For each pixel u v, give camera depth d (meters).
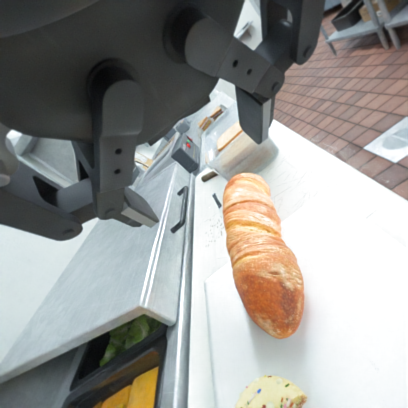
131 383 0.397
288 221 0.336
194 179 0.842
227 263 0.377
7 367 0.413
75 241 0.830
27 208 0.074
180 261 0.454
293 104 3.032
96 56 0.055
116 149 0.075
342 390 0.175
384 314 0.186
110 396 0.422
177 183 0.705
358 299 0.205
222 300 0.330
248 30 3.980
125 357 0.391
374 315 0.190
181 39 0.057
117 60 0.057
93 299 0.411
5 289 0.585
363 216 0.255
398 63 1.939
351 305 0.206
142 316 0.467
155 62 0.064
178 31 0.057
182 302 0.377
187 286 0.413
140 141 0.083
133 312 0.327
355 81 2.259
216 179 0.668
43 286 0.656
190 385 0.278
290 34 0.098
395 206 0.236
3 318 0.546
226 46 0.065
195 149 1.094
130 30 0.055
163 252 0.431
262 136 0.138
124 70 0.059
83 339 0.358
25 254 0.674
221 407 0.233
